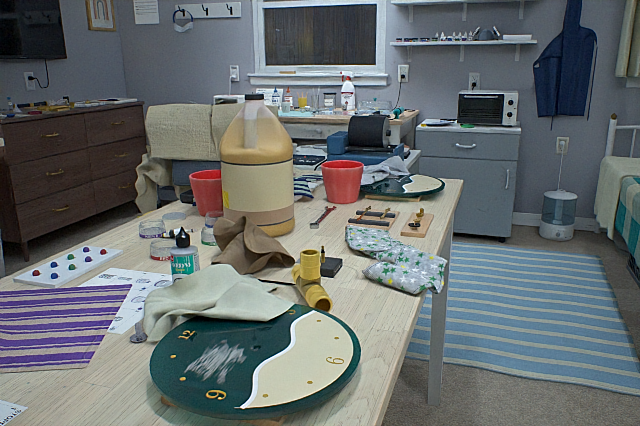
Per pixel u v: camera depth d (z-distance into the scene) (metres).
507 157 3.119
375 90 3.720
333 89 3.814
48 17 3.499
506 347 2.114
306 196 1.435
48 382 0.624
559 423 1.686
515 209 3.631
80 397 0.595
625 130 3.291
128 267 0.962
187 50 4.101
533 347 2.112
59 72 3.709
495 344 2.136
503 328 2.260
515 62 3.387
